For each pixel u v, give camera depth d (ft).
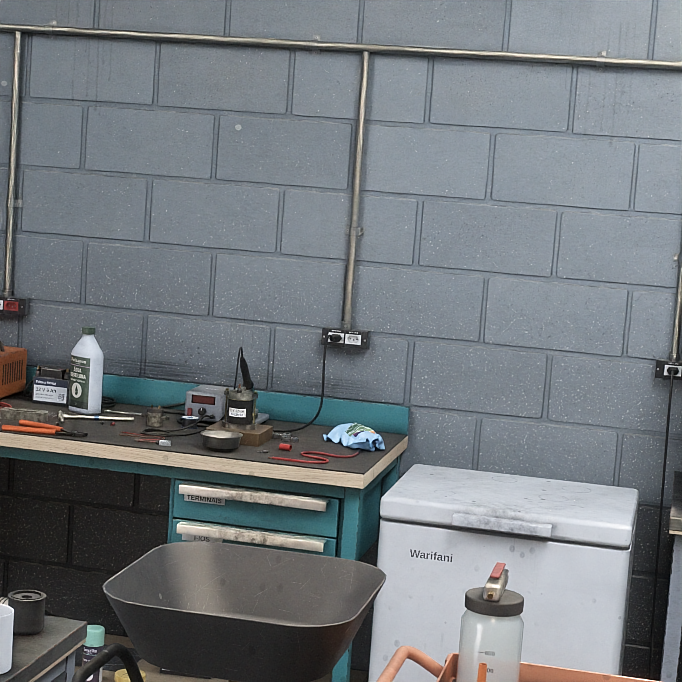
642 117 13.994
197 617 7.936
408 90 14.440
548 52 14.119
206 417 14.488
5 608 8.673
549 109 14.169
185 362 15.209
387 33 14.430
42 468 15.668
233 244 14.973
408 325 14.674
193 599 9.154
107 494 15.540
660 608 14.422
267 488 13.186
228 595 9.207
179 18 14.858
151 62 14.964
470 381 14.598
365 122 14.573
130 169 15.126
